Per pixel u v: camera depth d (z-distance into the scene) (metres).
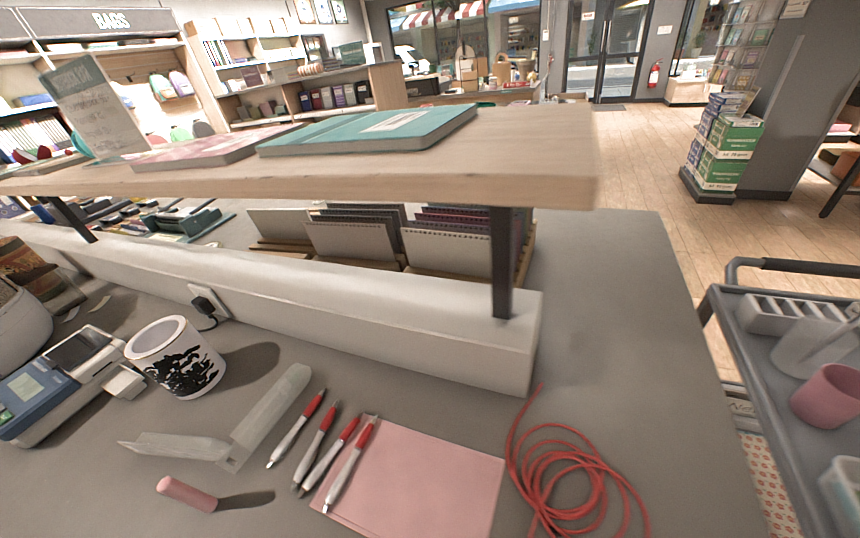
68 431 0.479
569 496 0.331
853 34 1.682
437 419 0.429
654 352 0.463
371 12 6.607
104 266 0.818
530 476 0.350
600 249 0.695
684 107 5.281
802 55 1.825
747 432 0.652
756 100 2.194
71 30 2.489
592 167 0.171
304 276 0.562
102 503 0.380
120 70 3.055
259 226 0.809
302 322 0.537
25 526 0.364
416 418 0.434
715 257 1.924
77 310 0.793
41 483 0.410
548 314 0.559
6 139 2.297
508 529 0.315
